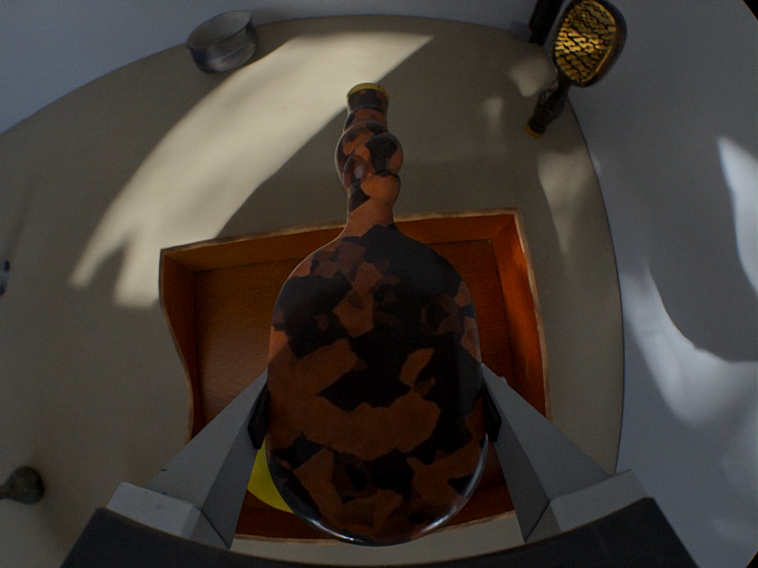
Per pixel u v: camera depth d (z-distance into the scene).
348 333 0.108
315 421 0.096
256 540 0.209
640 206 0.275
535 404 0.253
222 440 0.076
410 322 0.108
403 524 0.081
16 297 0.323
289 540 0.210
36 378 0.296
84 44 0.329
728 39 0.094
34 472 0.247
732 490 0.104
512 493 0.070
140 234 0.340
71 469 0.269
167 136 0.373
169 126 0.377
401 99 0.377
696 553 0.111
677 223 0.216
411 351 0.104
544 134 0.369
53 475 0.262
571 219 0.342
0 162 0.402
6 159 0.401
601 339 0.311
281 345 0.109
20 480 0.214
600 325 0.315
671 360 0.222
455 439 0.091
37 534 0.229
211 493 0.058
